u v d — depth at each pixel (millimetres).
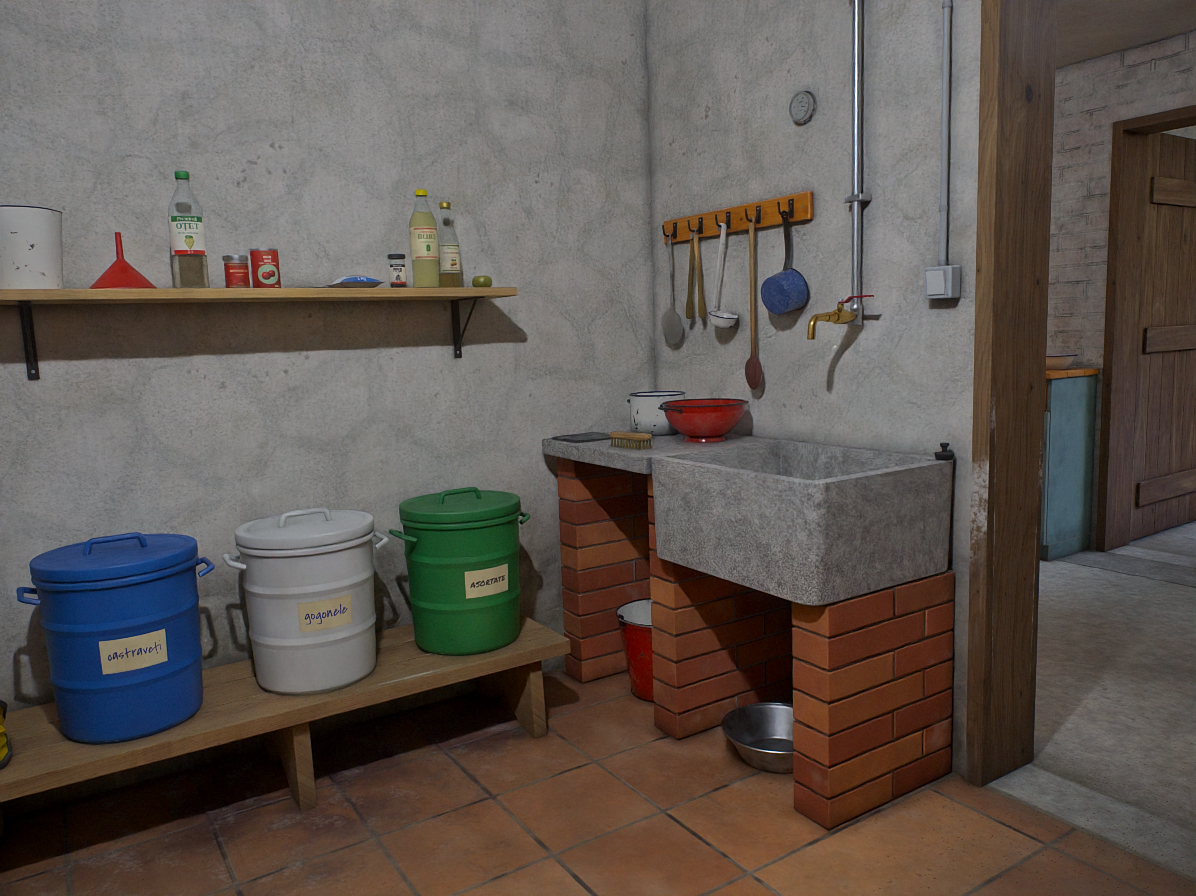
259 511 2413
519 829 2025
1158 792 2084
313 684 2156
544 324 2837
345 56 2426
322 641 2144
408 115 2537
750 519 2012
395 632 2603
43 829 2098
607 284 2956
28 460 2113
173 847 2002
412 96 2538
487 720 2606
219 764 2392
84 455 2172
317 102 2396
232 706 2112
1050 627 3216
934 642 2117
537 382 2845
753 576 2028
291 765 2171
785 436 2592
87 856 1980
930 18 2053
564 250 2858
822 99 2348
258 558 2113
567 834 1998
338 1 2401
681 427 2566
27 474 2114
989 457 2025
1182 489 4587
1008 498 2082
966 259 2034
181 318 2263
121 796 2240
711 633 2461
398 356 2583
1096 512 4229
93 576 1861
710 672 2473
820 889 1771
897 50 2135
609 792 2173
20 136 2046
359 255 2499
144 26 2158
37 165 2067
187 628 2025
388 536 2618
